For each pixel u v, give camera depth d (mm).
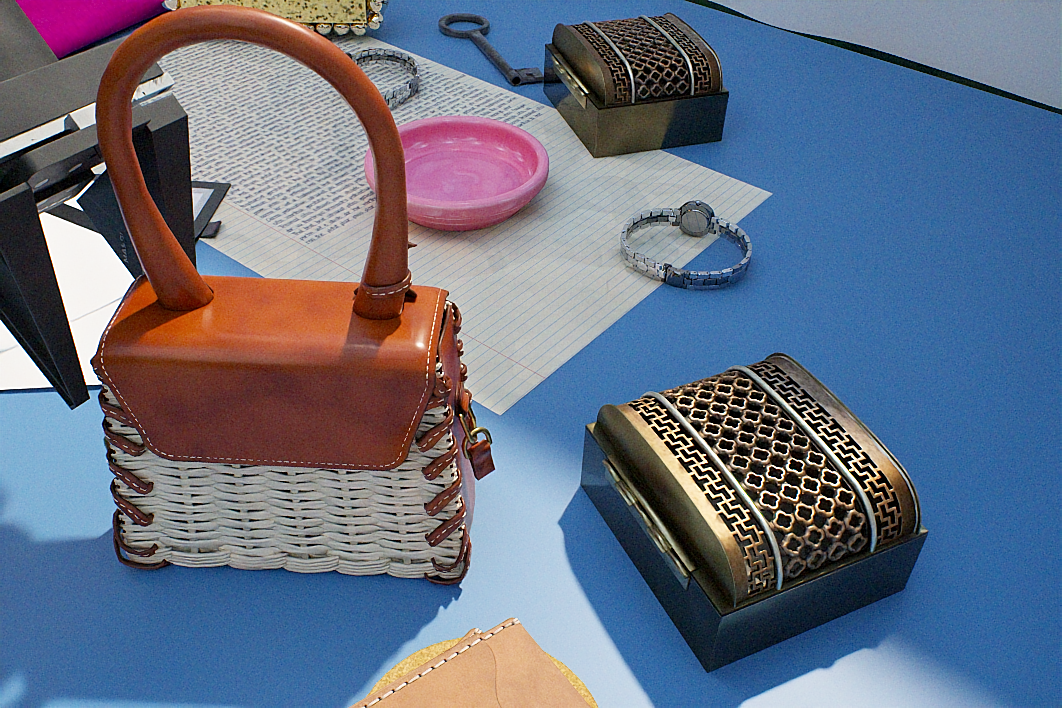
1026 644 434
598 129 731
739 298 619
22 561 451
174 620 430
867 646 430
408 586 447
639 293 619
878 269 647
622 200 702
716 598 397
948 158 763
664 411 447
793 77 864
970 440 529
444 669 398
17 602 435
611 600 445
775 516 403
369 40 897
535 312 601
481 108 802
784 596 406
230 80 827
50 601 436
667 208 658
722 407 450
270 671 413
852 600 436
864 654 427
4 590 439
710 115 755
